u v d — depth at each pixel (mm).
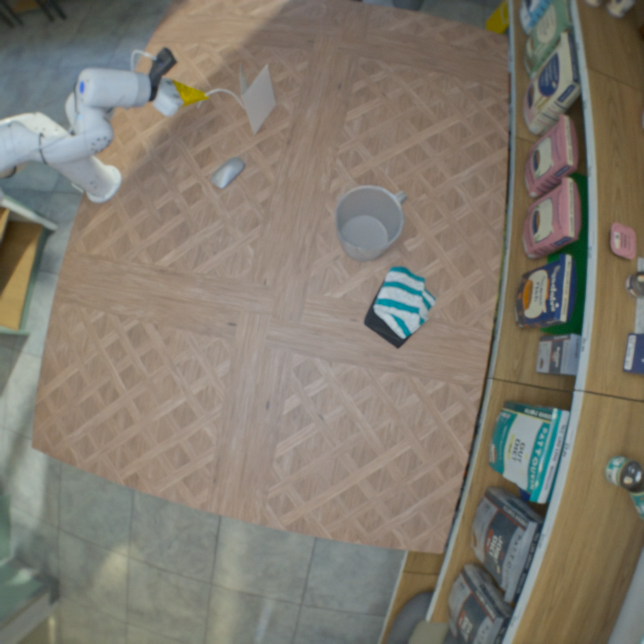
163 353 933
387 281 912
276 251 956
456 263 955
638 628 627
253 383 928
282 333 938
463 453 913
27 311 1739
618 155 809
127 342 935
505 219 1446
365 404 924
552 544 725
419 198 969
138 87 581
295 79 1003
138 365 930
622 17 862
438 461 912
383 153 981
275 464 911
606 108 823
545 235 1092
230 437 916
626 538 723
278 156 979
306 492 905
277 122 989
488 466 1190
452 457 913
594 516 730
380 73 1006
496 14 1787
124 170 978
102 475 903
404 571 1523
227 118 990
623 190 800
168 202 968
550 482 843
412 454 914
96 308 942
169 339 936
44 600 1489
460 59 1014
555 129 1049
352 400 925
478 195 972
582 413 752
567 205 977
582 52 843
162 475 905
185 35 1023
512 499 1016
